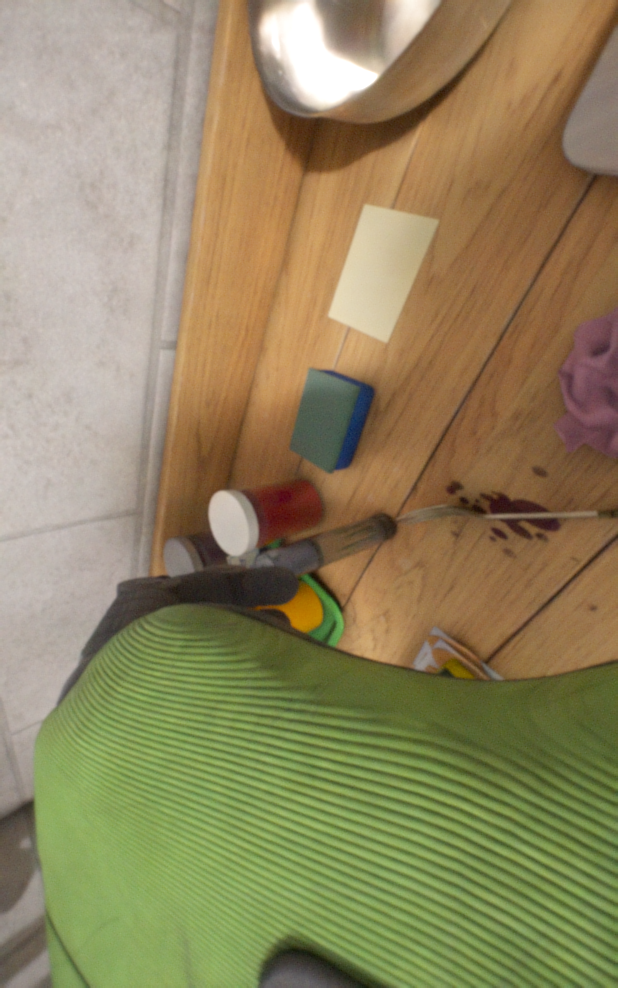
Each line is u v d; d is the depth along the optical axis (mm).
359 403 367
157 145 325
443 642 361
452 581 356
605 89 208
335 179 365
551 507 286
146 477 534
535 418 283
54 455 435
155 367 446
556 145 245
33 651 607
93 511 513
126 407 451
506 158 266
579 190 242
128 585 99
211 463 557
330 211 376
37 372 375
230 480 599
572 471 272
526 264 269
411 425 356
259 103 331
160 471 539
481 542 330
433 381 333
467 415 318
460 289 303
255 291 435
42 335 359
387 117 275
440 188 300
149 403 469
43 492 454
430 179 304
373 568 422
